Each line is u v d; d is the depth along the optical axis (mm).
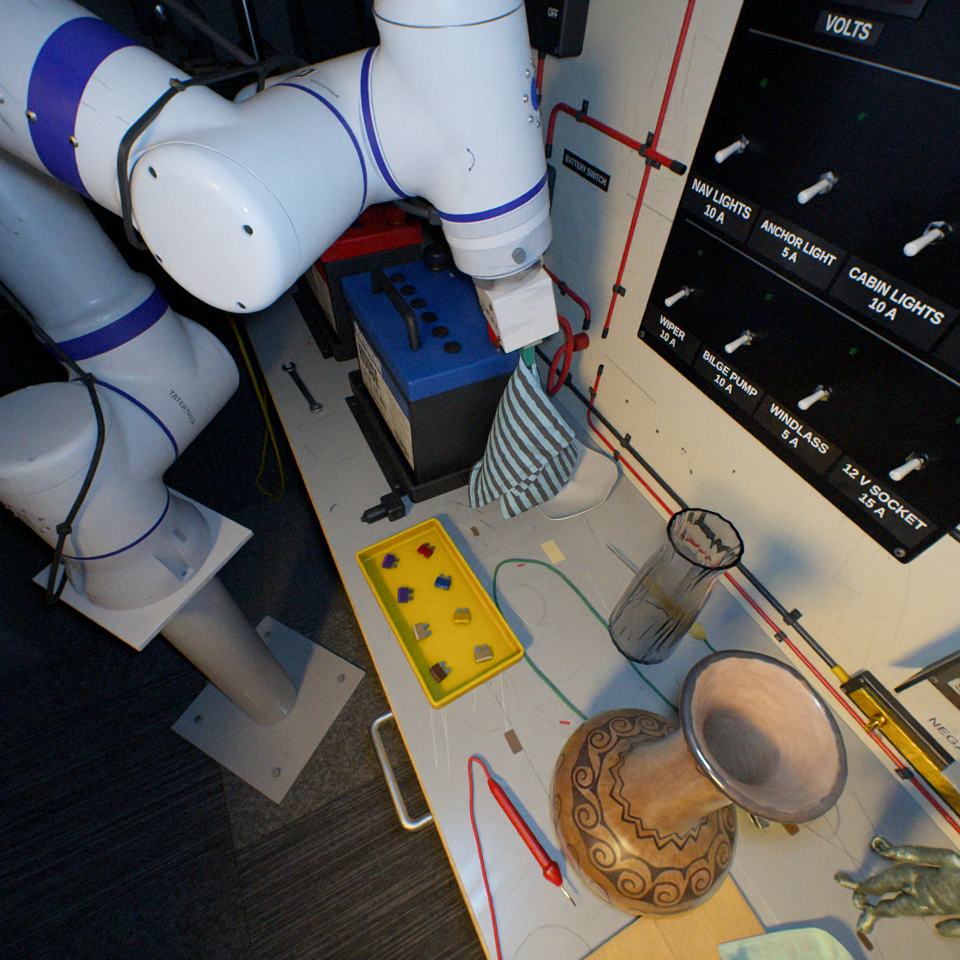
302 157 325
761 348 488
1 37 276
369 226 820
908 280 366
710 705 288
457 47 323
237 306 341
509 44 334
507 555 682
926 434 388
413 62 335
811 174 399
